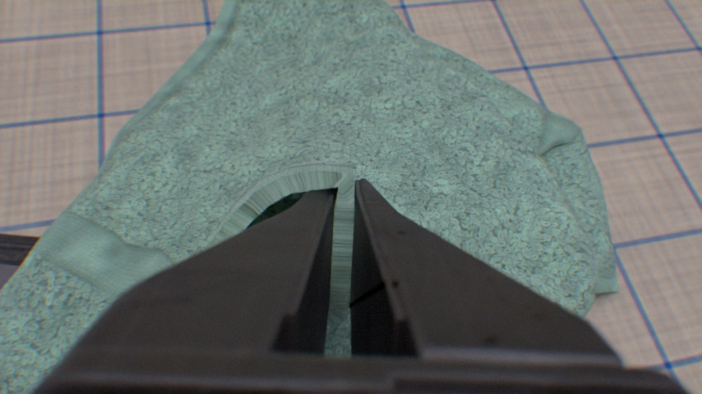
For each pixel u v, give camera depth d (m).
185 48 0.258
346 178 0.116
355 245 0.116
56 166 0.222
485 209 0.175
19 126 0.230
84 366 0.051
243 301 0.065
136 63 0.251
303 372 0.052
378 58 0.218
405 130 0.193
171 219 0.182
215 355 0.054
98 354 0.053
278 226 0.093
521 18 0.288
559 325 0.064
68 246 0.178
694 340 0.210
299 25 0.247
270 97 0.224
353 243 0.121
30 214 0.211
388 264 0.080
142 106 0.240
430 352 0.057
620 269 0.222
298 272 0.075
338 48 0.228
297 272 0.075
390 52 0.220
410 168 0.182
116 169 0.198
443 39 0.276
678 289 0.220
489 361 0.055
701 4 0.307
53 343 0.163
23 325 0.166
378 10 0.237
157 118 0.224
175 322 0.059
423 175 0.180
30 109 0.234
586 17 0.293
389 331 0.070
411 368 0.053
